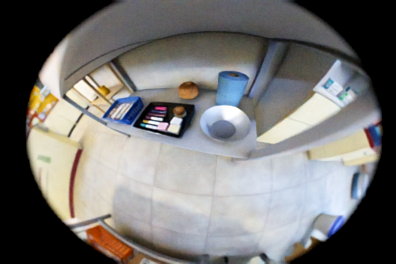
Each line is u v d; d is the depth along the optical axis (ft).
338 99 0.301
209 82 1.693
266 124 1.373
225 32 0.570
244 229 0.949
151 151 2.128
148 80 1.810
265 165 1.802
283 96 0.916
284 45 0.511
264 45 0.656
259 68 1.009
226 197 1.502
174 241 0.761
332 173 1.098
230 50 0.917
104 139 2.379
